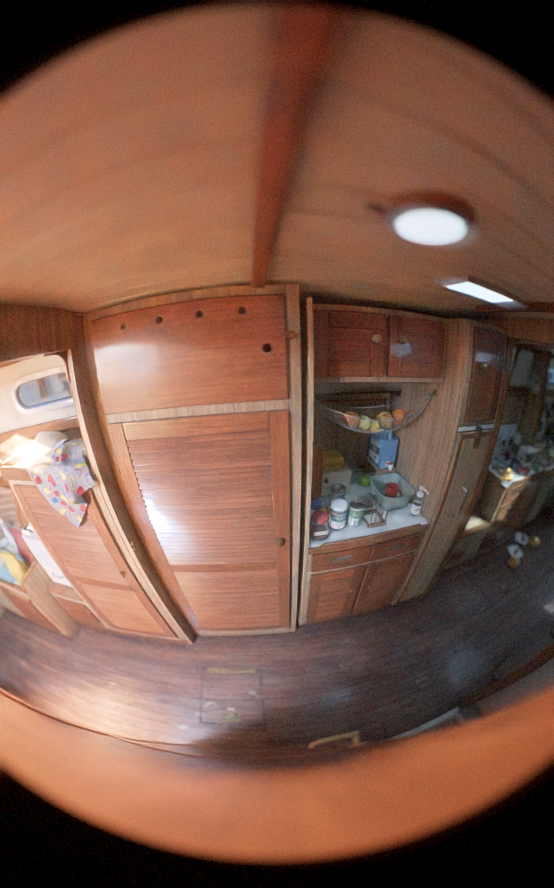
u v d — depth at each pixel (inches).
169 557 37.78
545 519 66.32
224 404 29.72
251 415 29.84
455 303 27.92
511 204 4.30
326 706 31.28
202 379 27.73
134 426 28.85
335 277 23.68
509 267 10.95
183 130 3.42
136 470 31.07
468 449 35.53
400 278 21.64
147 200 7.25
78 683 26.92
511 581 48.40
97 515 29.80
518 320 25.72
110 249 11.20
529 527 66.48
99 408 28.10
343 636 49.30
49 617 34.70
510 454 65.59
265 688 36.91
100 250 10.84
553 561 45.65
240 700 33.63
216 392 28.44
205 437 30.53
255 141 4.58
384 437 52.87
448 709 21.43
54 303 16.98
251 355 27.31
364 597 48.26
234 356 27.17
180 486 32.56
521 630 31.08
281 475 33.18
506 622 36.33
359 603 49.17
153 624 42.07
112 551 32.57
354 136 3.94
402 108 2.06
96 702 24.00
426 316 32.38
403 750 3.51
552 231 4.05
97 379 26.74
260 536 37.19
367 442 60.10
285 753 11.83
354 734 9.40
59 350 20.08
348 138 4.10
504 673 20.95
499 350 29.38
